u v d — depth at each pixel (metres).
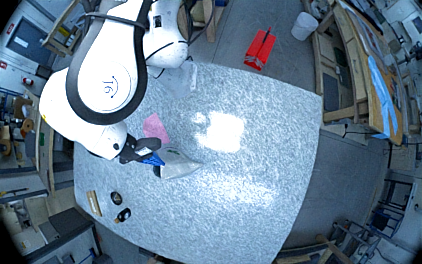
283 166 0.624
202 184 0.620
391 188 0.934
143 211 0.604
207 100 0.657
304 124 0.643
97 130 0.156
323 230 1.204
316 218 1.234
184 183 0.621
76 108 0.081
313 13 1.225
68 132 0.115
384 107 0.438
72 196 1.257
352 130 1.101
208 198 0.613
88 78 0.074
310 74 1.410
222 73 0.670
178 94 0.623
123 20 0.078
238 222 0.598
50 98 0.078
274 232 0.587
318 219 1.231
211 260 0.569
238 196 0.613
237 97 0.657
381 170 1.251
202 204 0.610
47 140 0.453
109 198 0.608
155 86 0.667
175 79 0.498
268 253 0.569
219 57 1.429
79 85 0.071
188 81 0.604
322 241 1.024
